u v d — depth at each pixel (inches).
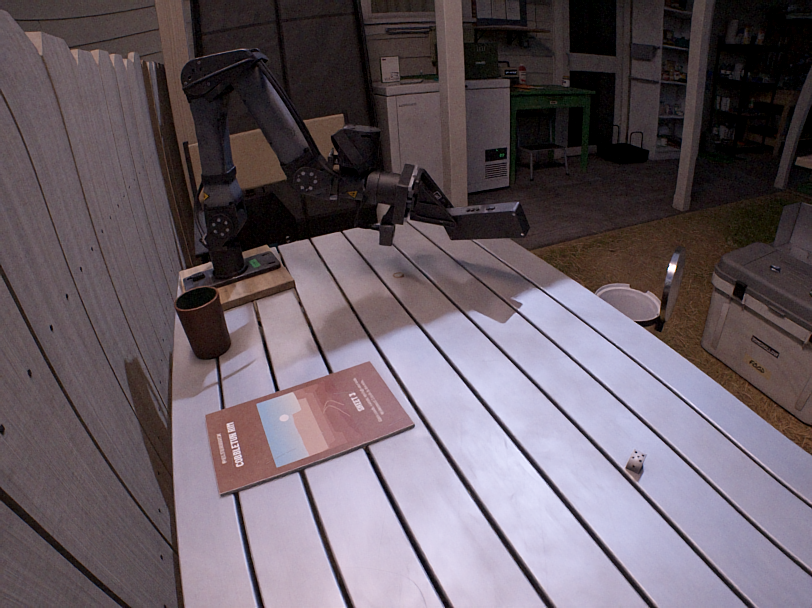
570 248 98.33
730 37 166.34
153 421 25.26
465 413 20.84
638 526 14.71
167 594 16.86
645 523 14.76
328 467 18.55
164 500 22.04
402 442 19.58
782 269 53.11
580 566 13.75
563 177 144.67
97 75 25.56
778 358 50.68
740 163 174.08
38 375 12.53
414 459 18.72
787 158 134.44
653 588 12.45
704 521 14.24
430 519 16.15
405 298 29.96
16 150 13.51
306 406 21.53
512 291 29.91
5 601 8.44
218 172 28.05
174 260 49.25
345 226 101.40
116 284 24.75
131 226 31.38
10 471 9.62
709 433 17.95
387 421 20.44
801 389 47.89
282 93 25.00
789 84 177.10
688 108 102.55
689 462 16.89
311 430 20.16
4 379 10.46
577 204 121.80
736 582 12.00
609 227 107.20
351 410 21.17
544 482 17.13
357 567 14.52
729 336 58.78
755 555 12.64
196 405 22.07
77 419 14.73
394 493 17.28
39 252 14.43
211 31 71.82
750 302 53.09
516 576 13.78
